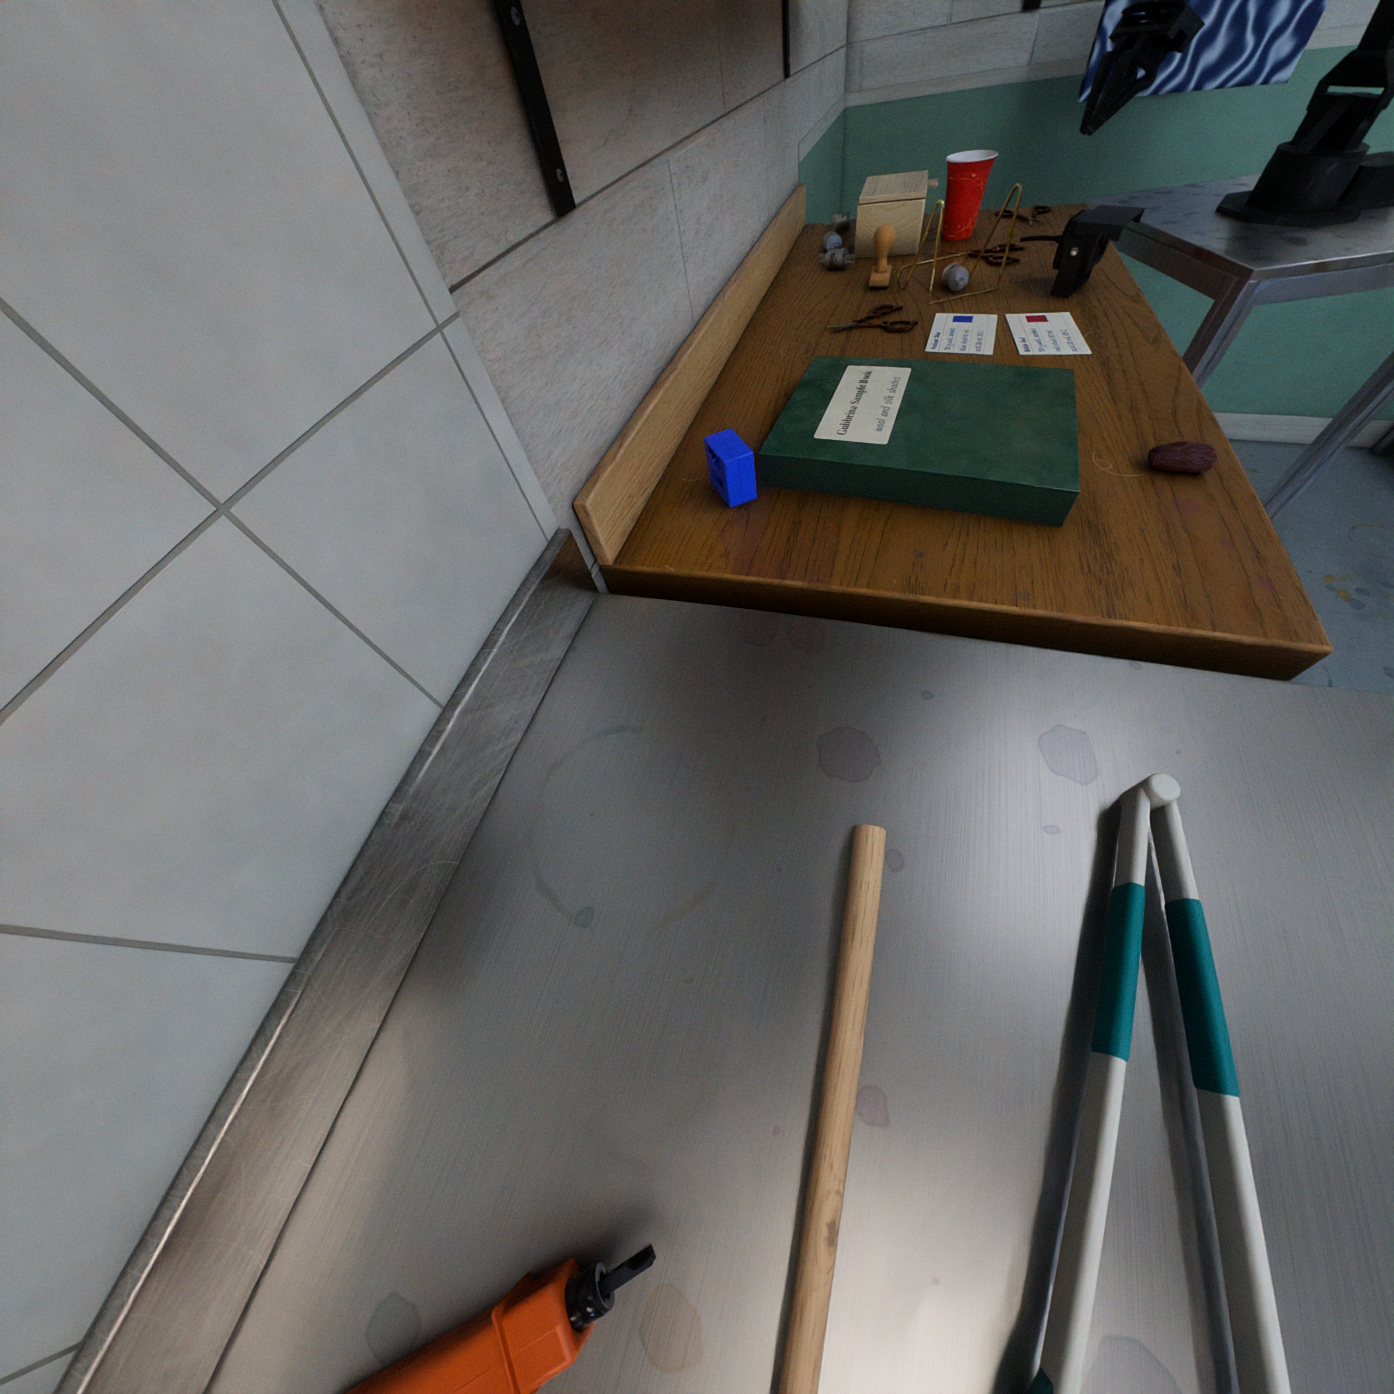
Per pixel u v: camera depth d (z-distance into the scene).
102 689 0.141
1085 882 0.239
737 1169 0.202
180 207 0.136
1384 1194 0.156
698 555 0.427
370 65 0.181
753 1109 0.213
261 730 0.190
